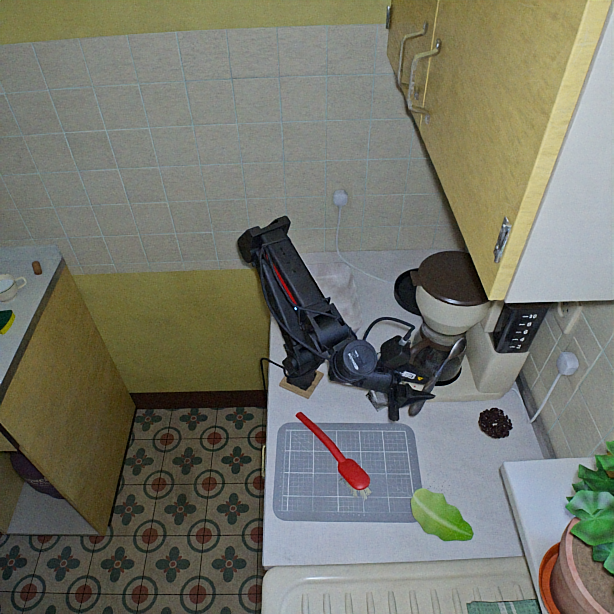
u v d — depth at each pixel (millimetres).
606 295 519
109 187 1320
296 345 1034
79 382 1579
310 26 1038
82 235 1437
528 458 1014
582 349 881
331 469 1008
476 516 934
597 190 422
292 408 1116
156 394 2048
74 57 1069
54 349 1424
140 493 1865
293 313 1034
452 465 1009
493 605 811
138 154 1251
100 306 1658
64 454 1457
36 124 1181
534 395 1079
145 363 1892
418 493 942
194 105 1161
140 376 1953
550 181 417
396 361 838
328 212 1396
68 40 1042
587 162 402
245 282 1589
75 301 1569
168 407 2122
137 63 1085
